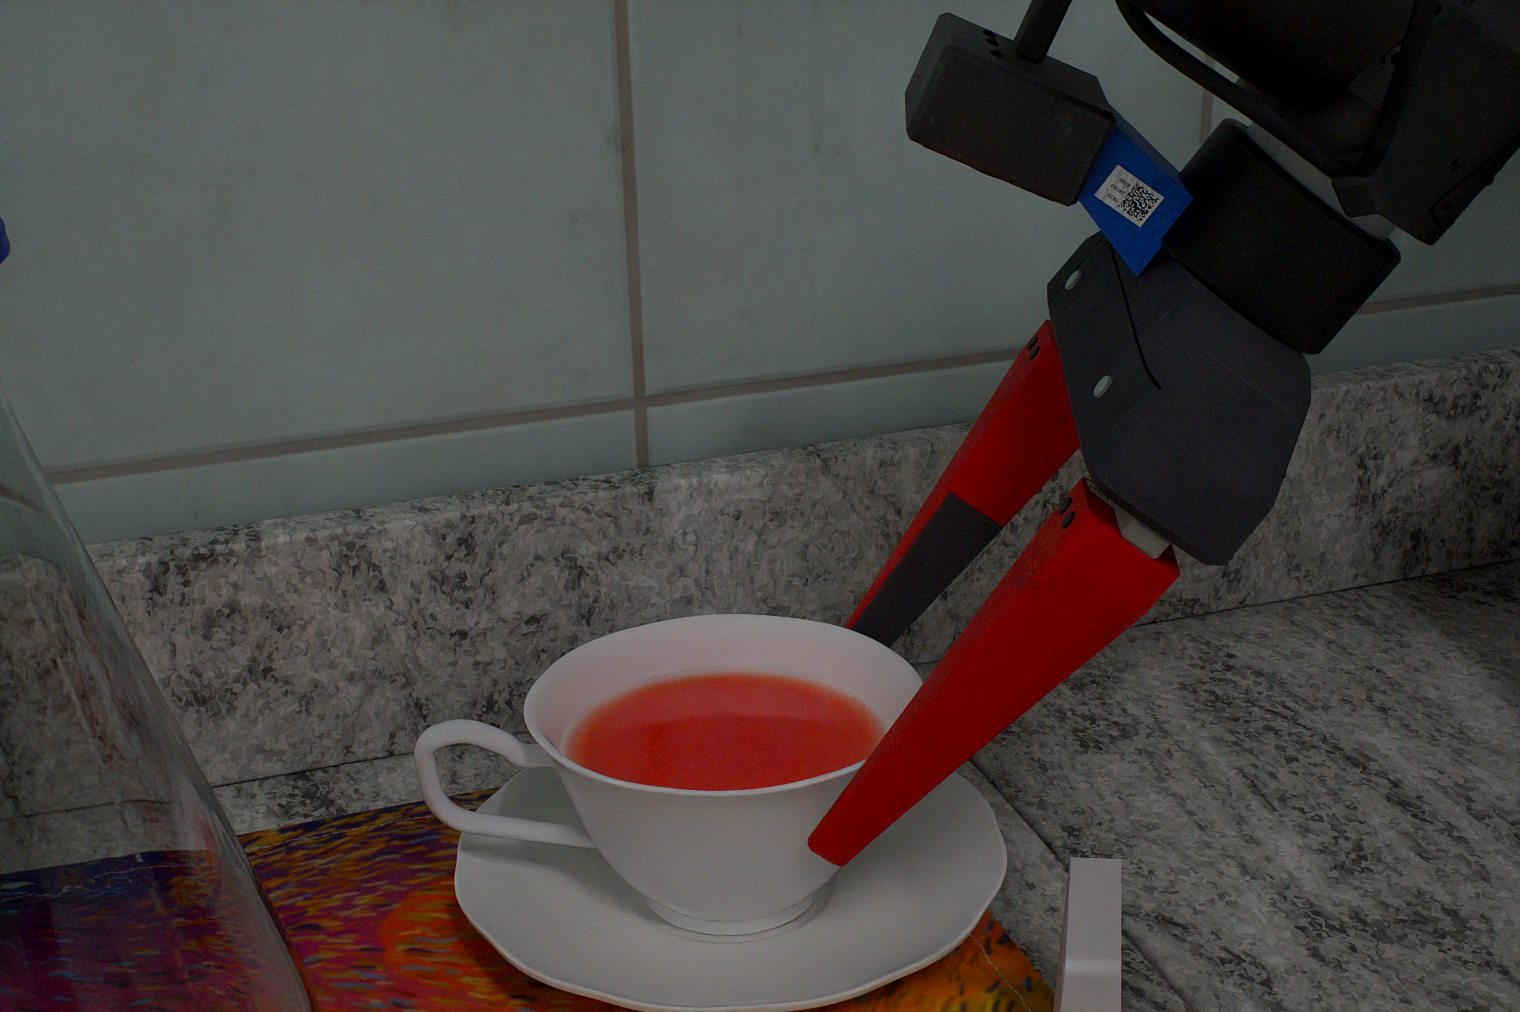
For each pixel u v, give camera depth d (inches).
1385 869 22.69
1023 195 26.51
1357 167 16.99
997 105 17.78
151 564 23.67
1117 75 26.33
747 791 19.40
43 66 22.19
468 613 25.17
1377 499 29.04
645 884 20.69
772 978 20.32
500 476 25.59
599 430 25.80
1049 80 18.00
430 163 23.91
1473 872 22.60
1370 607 28.94
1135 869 22.81
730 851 19.96
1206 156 18.51
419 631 25.04
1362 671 27.13
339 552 24.35
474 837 22.26
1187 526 17.16
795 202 25.54
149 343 23.62
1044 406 21.56
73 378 23.48
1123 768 24.89
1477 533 29.85
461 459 25.35
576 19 23.85
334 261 23.96
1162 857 23.02
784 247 25.71
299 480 24.78
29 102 22.28
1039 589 17.71
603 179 24.64
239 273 23.66
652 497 25.40
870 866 22.30
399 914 22.25
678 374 25.87
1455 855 22.93
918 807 23.02
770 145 25.17
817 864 20.51
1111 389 17.82
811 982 20.09
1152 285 18.50
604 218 24.82
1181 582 28.46
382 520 24.49
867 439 26.68
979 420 22.25
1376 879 22.51
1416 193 17.62
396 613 24.86
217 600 24.08
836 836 19.66
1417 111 17.27
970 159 17.99
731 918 20.97
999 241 26.64
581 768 19.88
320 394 24.48
